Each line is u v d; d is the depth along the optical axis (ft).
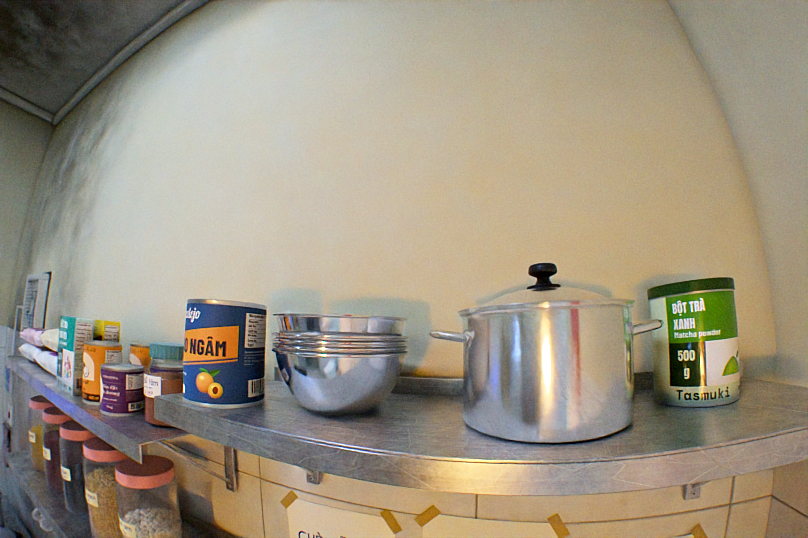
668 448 0.555
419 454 0.706
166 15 3.448
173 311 2.157
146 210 2.557
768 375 1.033
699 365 0.817
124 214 2.705
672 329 0.918
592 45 1.631
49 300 3.167
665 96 1.445
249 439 0.839
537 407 0.743
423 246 1.679
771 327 1.071
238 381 1.041
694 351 0.838
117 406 1.236
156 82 3.179
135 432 1.089
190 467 1.851
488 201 1.629
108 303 2.518
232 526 1.667
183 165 2.490
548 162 1.577
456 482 0.666
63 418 1.692
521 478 0.629
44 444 1.567
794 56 0.730
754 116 1.075
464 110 1.777
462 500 1.361
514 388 0.786
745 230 1.198
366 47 2.121
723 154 1.292
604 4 1.662
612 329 0.761
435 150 1.775
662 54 1.487
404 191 1.776
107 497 1.310
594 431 0.696
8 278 4.128
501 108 1.715
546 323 0.776
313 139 2.055
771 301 1.093
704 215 1.285
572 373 0.732
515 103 1.697
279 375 1.718
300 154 2.060
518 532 1.241
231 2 3.067
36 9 2.529
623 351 0.767
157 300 2.247
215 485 1.763
